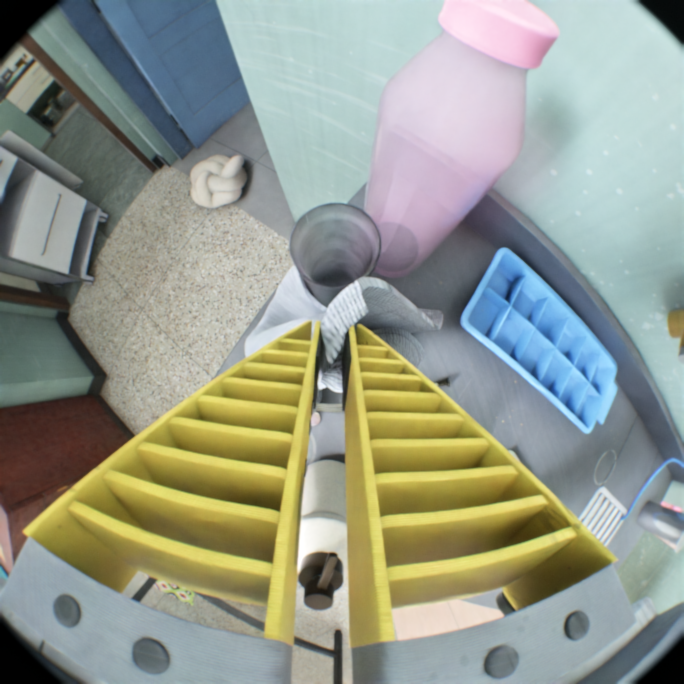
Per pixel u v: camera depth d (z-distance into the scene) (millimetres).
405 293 304
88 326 1115
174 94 763
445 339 304
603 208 163
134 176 1150
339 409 288
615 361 278
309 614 1083
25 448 484
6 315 648
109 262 1130
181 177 1154
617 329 239
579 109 107
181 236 1143
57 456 602
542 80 108
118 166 1150
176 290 1134
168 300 1131
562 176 173
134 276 1131
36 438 560
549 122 137
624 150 104
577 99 102
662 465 284
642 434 307
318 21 150
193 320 1131
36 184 566
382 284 107
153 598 1052
